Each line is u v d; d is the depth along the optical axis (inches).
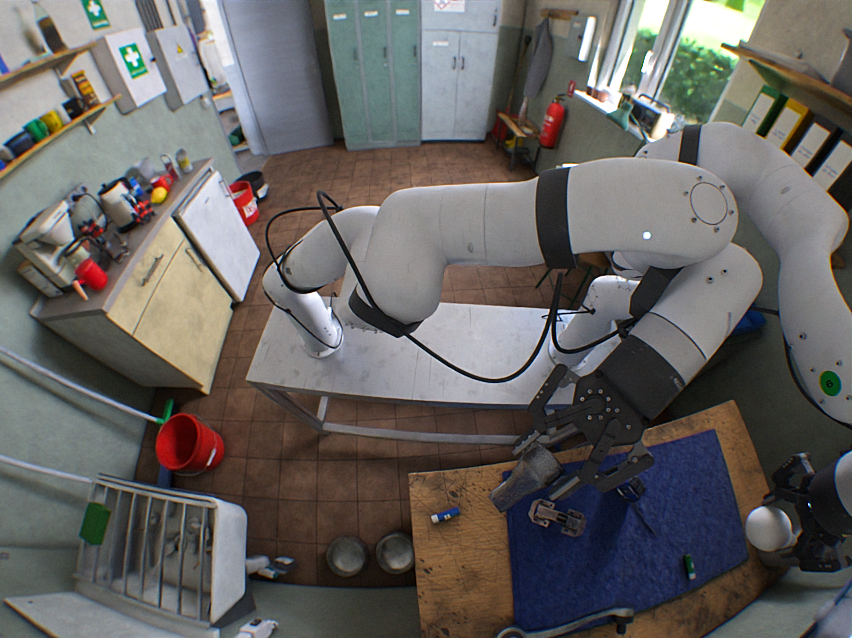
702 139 8.46
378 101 105.15
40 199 26.11
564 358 29.24
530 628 12.26
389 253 10.25
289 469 48.47
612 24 51.04
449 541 16.08
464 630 12.54
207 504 21.71
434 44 88.75
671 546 14.19
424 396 28.33
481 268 78.61
